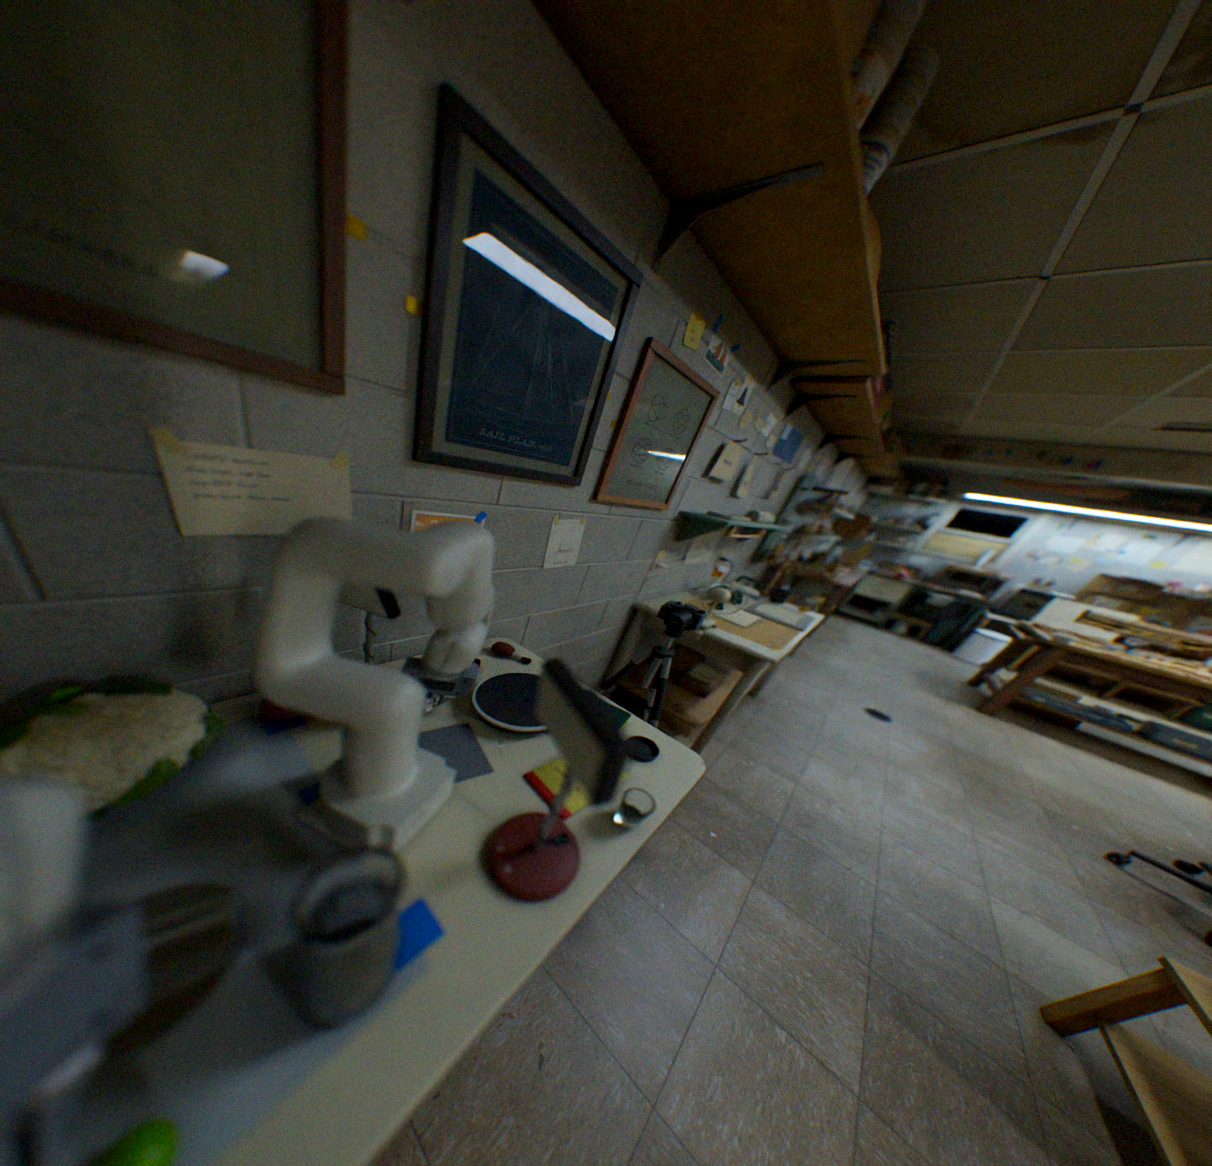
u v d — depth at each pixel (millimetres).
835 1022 848
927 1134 714
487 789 554
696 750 1552
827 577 2726
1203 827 1851
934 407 2416
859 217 639
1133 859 1539
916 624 4299
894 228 1083
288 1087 274
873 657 3416
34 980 169
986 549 4249
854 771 1745
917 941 1056
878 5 440
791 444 1833
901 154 871
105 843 397
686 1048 762
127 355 379
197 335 393
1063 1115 774
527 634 1166
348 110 389
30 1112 181
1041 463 2673
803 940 1001
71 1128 244
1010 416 2312
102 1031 197
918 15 483
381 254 466
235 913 328
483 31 422
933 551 4504
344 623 712
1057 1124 760
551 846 473
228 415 452
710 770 1565
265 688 374
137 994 211
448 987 342
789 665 2843
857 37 446
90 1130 244
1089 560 3782
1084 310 1264
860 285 814
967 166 869
